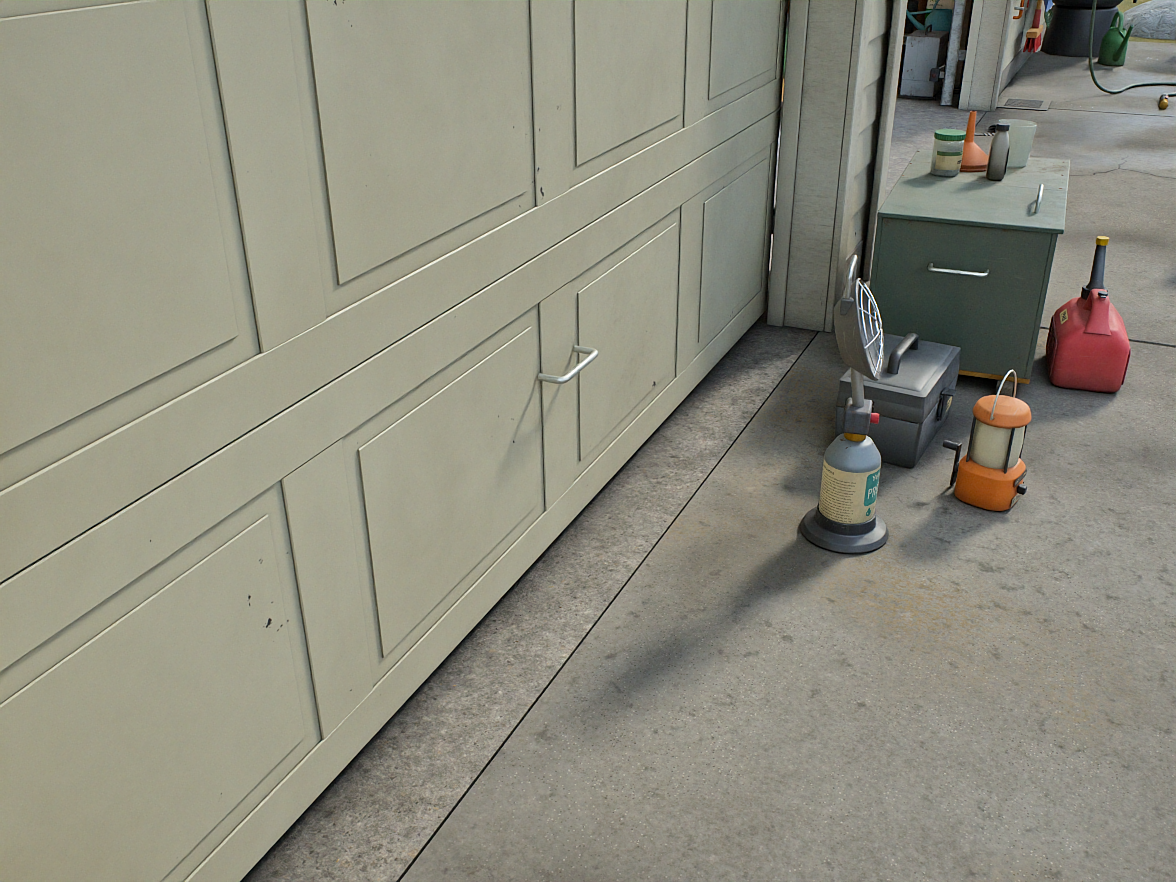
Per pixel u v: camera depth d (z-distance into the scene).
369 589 1.435
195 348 1.062
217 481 1.125
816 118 2.666
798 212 2.785
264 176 1.102
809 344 2.832
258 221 1.107
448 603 1.641
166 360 1.031
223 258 1.073
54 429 0.934
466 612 1.692
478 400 1.599
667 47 1.989
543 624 1.775
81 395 0.950
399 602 1.505
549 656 1.702
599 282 1.914
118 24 0.911
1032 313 2.426
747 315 2.806
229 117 1.044
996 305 2.449
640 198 2.008
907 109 5.567
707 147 2.285
